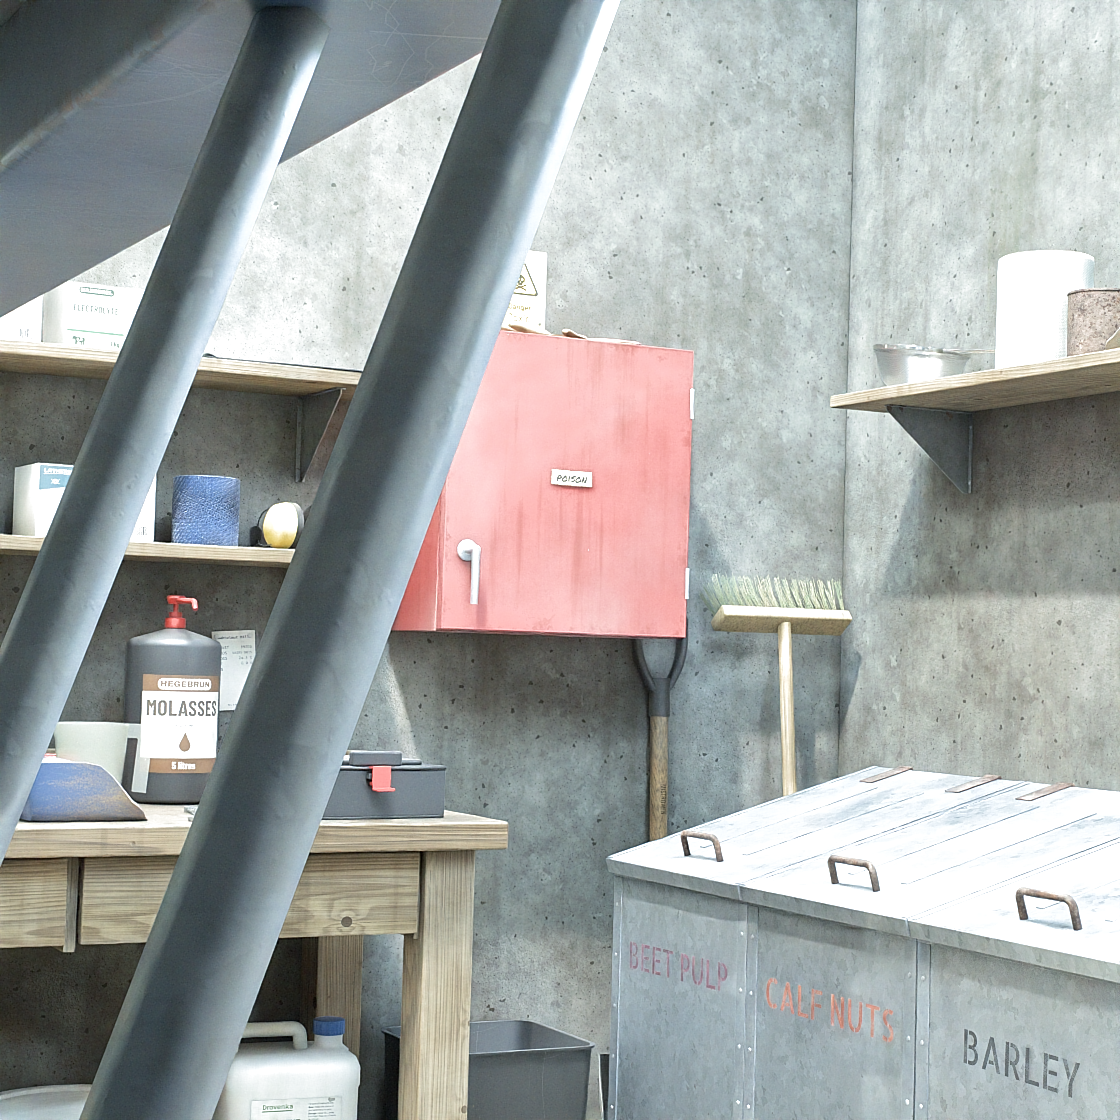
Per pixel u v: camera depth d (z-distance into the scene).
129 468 0.317
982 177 4.109
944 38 4.238
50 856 3.078
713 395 4.325
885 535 4.331
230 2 0.331
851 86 4.497
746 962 3.505
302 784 0.210
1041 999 2.862
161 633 3.601
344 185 3.976
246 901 0.207
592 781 4.177
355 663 0.214
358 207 3.987
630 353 3.964
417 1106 3.370
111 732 3.751
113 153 0.435
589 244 4.206
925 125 4.279
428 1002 3.378
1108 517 3.751
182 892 0.208
